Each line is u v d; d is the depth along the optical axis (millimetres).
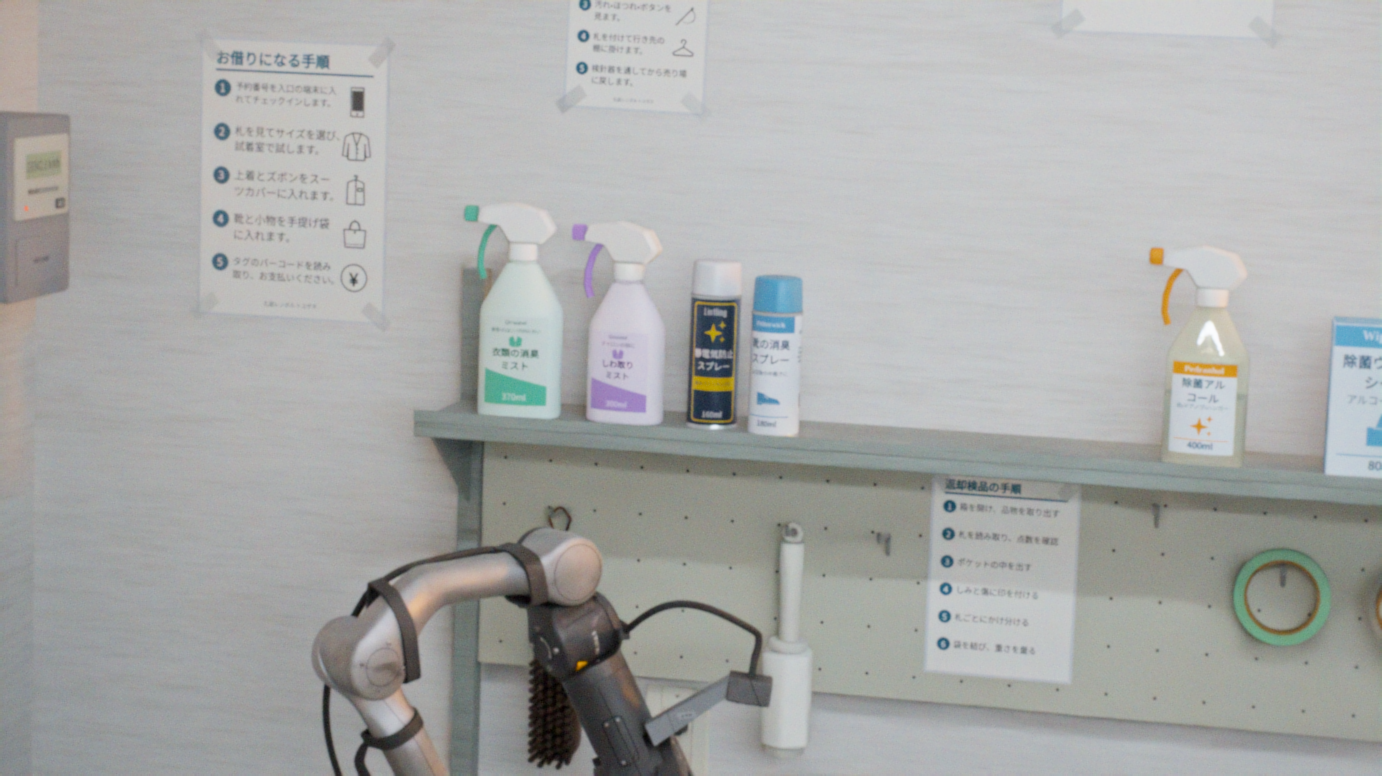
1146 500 2976
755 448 2878
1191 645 2983
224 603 3241
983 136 3002
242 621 3239
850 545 3047
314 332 3182
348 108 3144
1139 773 3043
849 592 3053
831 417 3070
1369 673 2947
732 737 3133
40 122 3056
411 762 2596
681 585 3091
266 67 3158
